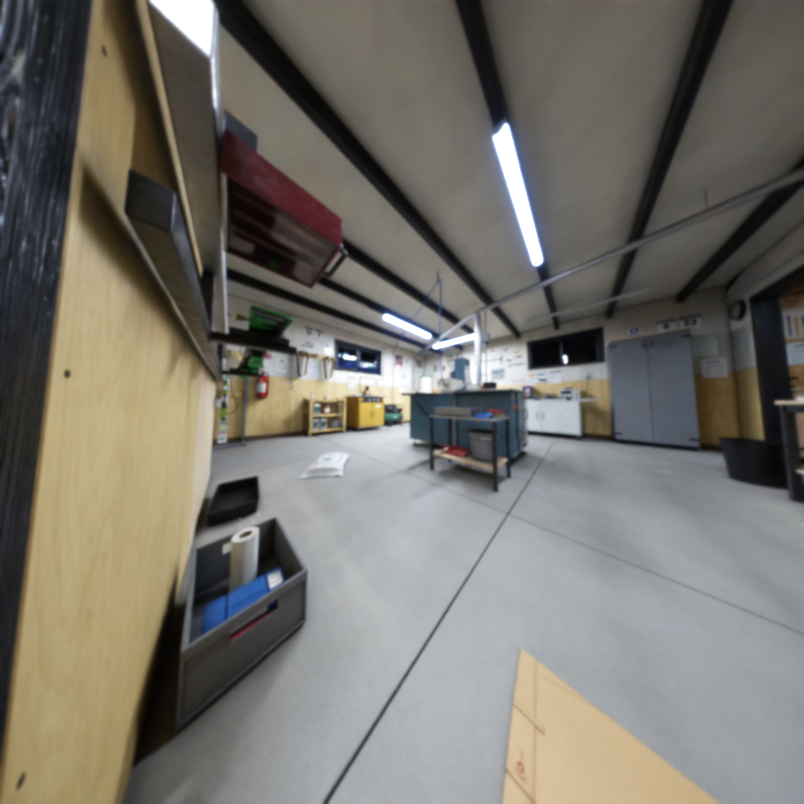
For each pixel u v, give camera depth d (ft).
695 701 1.389
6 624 0.395
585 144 4.187
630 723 1.291
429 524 3.384
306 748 1.190
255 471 5.886
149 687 1.335
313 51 3.096
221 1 2.544
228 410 9.916
